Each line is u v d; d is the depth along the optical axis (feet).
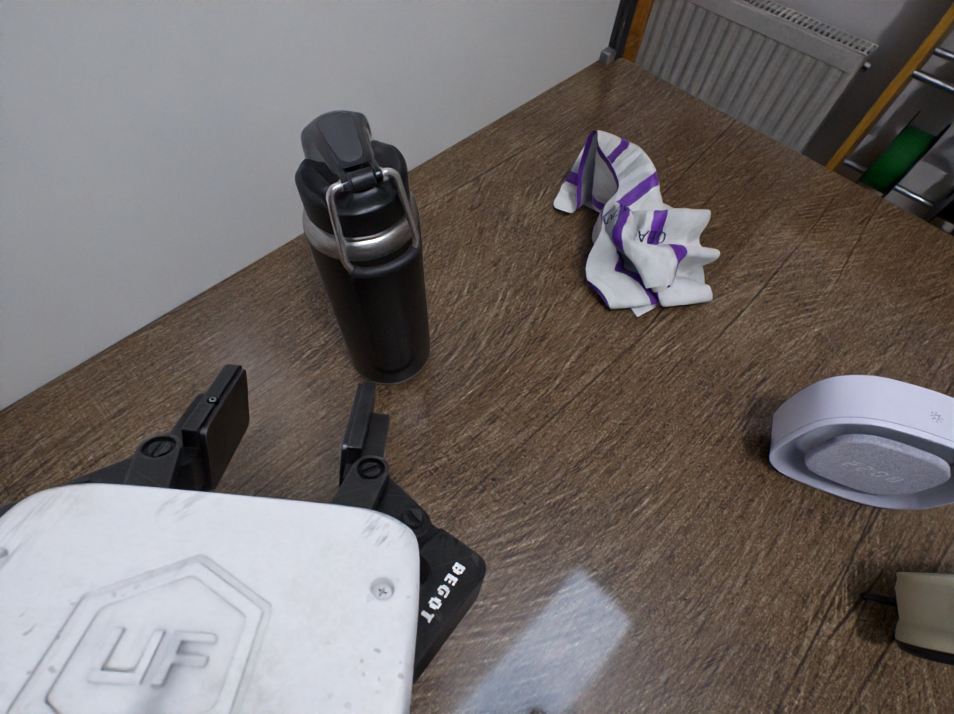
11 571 0.339
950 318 1.842
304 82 1.557
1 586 0.330
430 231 1.993
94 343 1.634
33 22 1.043
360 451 0.547
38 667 0.296
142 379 1.625
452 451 1.529
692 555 1.394
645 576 1.363
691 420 1.604
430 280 1.866
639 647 1.277
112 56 1.174
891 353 1.756
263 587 0.357
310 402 1.600
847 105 4.152
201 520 0.393
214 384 0.590
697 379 1.681
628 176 1.999
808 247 2.005
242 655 0.318
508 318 1.788
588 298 1.843
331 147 0.959
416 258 1.183
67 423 1.542
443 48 1.859
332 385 1.633
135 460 0.488
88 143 1.254
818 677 1.254
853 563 1.395
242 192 1.656
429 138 2.124
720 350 1.743
